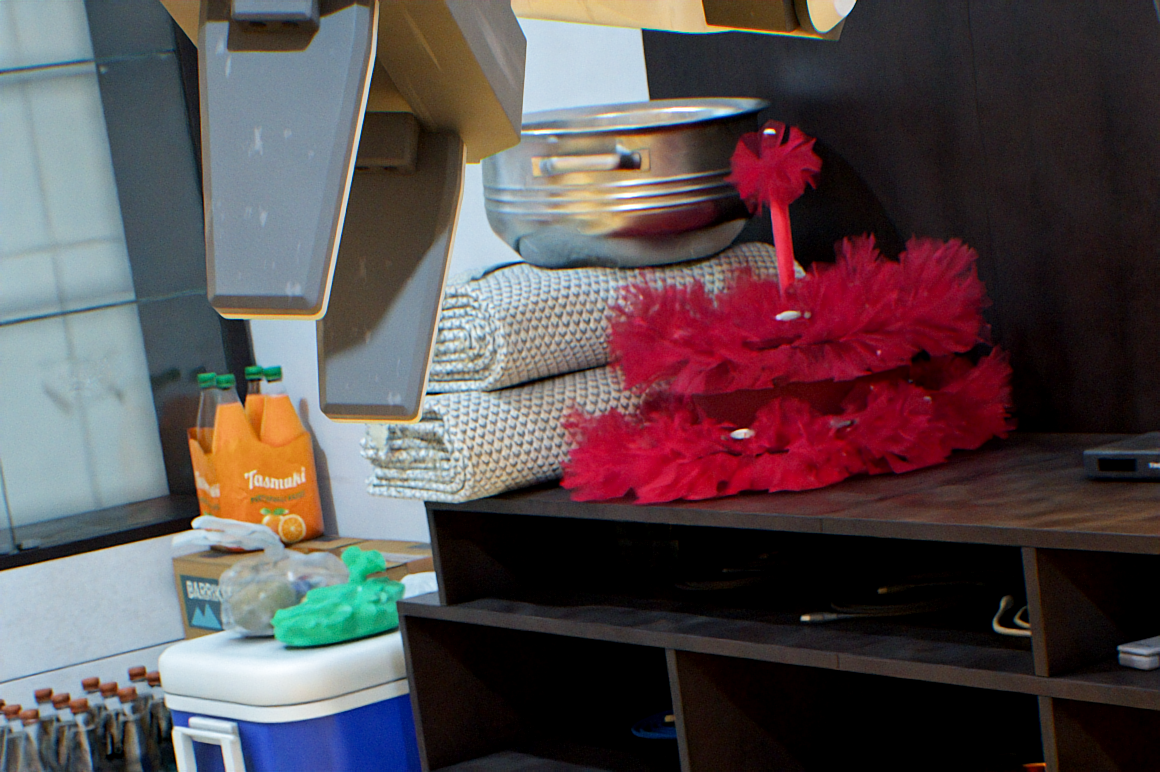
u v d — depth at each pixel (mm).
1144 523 2537
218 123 521
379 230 599
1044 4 3161
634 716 3823
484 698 3708
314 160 517
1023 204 3258
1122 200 3127
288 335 4862
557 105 4030
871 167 3465
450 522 3524
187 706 3954
